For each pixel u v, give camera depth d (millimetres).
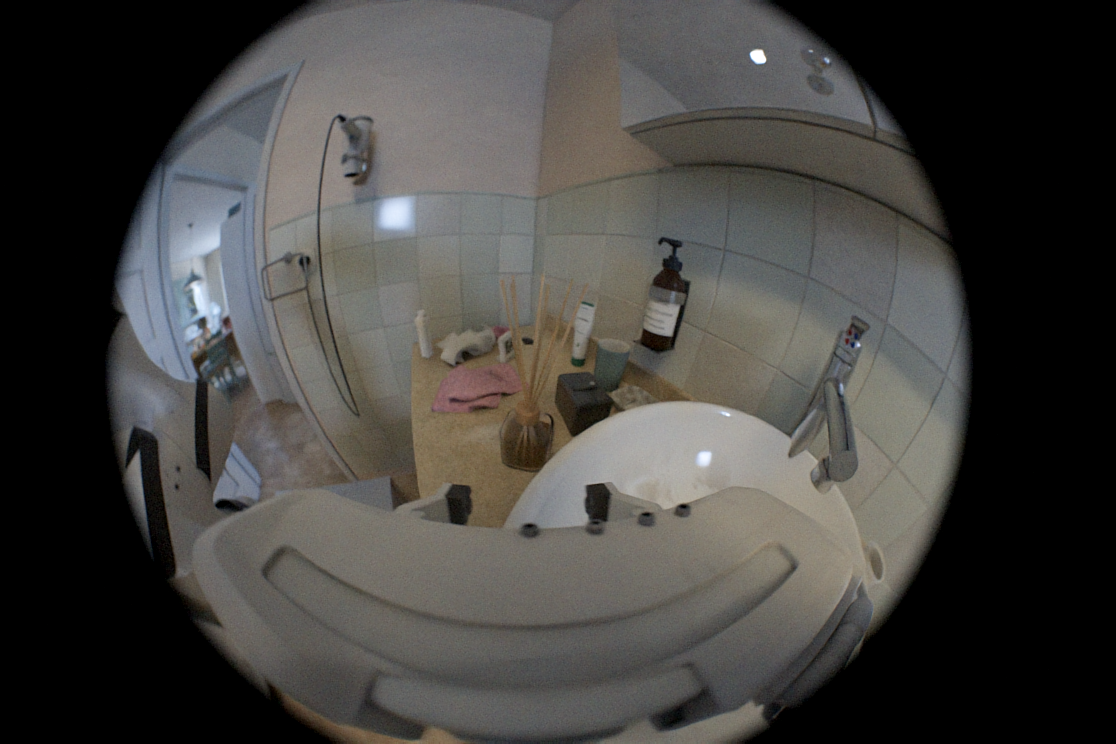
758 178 143
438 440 323
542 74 376
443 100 345
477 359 569
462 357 541
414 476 1006
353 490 339
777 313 198
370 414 768
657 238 363
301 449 899
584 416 331
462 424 361
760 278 211
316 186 310
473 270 737
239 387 1108
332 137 235
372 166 388
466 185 578
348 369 649
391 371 748
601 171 429
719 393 313
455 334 542
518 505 123
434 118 381
